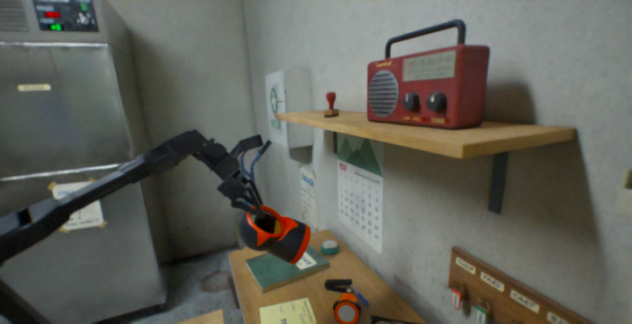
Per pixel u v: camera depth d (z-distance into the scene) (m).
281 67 1.627
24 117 1.385
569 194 0.428
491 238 0.559
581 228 0.421
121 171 0.503
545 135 0.384
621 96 0.361
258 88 2.243
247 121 2.526
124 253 1.698
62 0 1.346
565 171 0.429
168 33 2.154
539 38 0.435
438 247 0.694
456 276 0.639
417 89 0.485
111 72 1.473
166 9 2.115
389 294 0.880
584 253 0.422
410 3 0.664
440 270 0.699
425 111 0.477
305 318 0.801
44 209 0.417
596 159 0.393
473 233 0.595
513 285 0.518
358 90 0.921
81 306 1.676
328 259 1.082
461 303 0.653
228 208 2.644
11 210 1.449
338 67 1.020
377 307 0.830
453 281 0.607
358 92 0.923
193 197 2.502
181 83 2.264
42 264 1.554
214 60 2.314
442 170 0.648
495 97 0.511
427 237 0.724
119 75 1.564
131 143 1.595
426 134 0.414
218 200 2.592
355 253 1.108
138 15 2.060
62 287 1.616
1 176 1.404
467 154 0.336
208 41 2.267
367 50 0.845
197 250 2.625
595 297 0.417
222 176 0.594
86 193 0.452
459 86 0.419
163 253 2.053
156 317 1.895
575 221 0.426
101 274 1.677
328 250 1.101
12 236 0.375
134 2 2.035
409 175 0.753
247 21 2.259
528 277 0.503
